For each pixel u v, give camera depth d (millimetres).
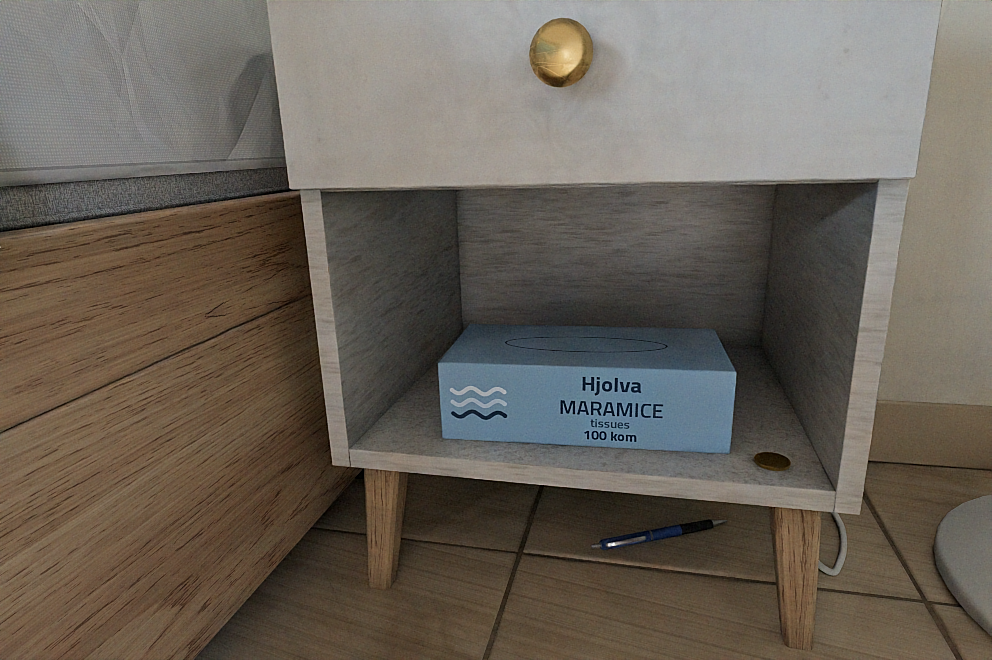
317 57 391
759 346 699
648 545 585
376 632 491
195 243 398
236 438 445
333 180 412
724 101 345
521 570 557
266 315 476
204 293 407
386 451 485
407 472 529
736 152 351
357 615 510
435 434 511
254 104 495
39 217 327
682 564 558
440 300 695
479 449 484
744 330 703
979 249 641
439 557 578
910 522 607
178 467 390
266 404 478
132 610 359
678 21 340
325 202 443
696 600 514
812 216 498
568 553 578
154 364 370
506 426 489
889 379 697
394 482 507
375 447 492
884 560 554
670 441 468
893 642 465
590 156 370
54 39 329
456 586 539
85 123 349
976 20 589
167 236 374
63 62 335
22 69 313
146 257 359
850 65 327
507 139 378
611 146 366
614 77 355
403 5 370
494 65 368
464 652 469
